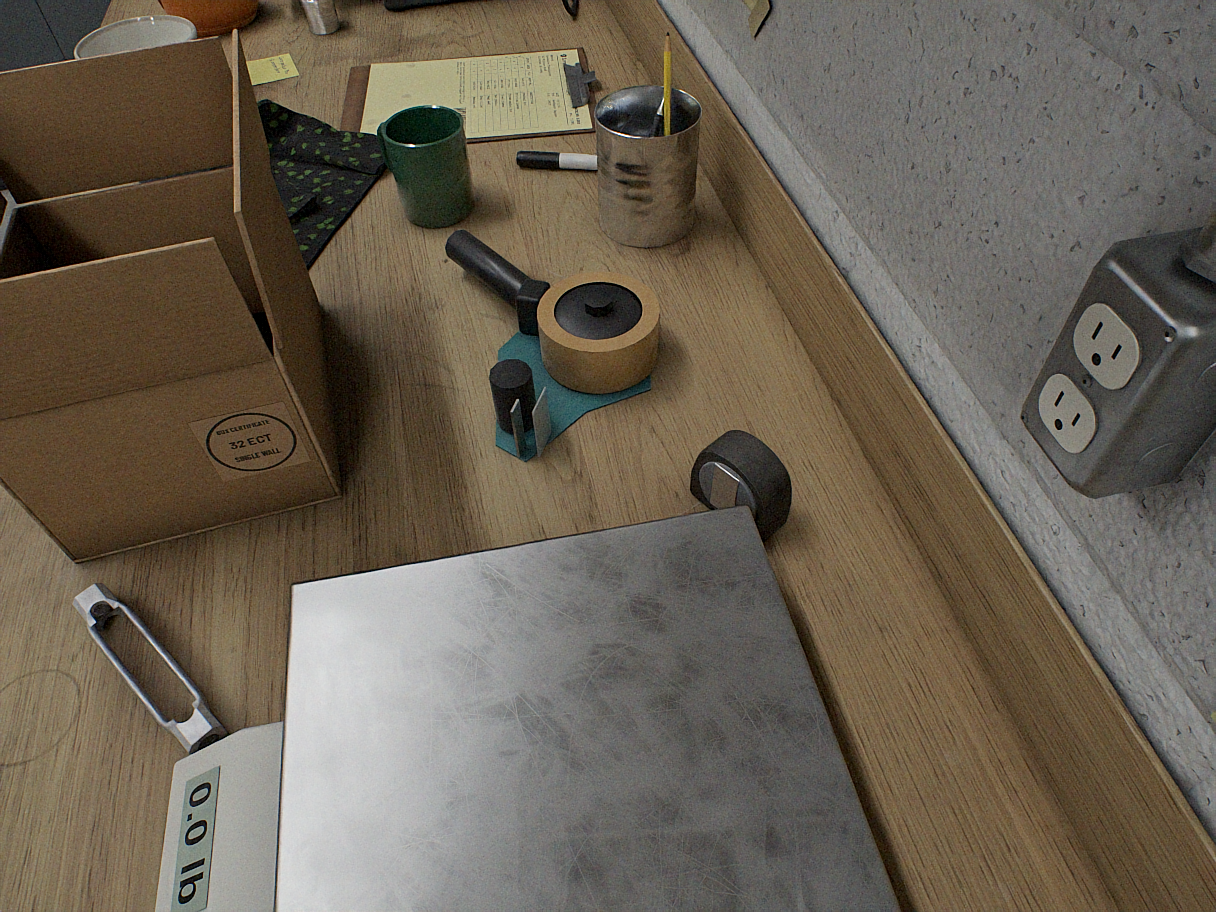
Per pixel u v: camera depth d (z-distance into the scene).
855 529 0.608
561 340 0.672
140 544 0.612
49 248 0.673
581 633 0.480
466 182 0.849
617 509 0.626
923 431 0.555
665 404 0.694
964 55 0.448
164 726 0.508
